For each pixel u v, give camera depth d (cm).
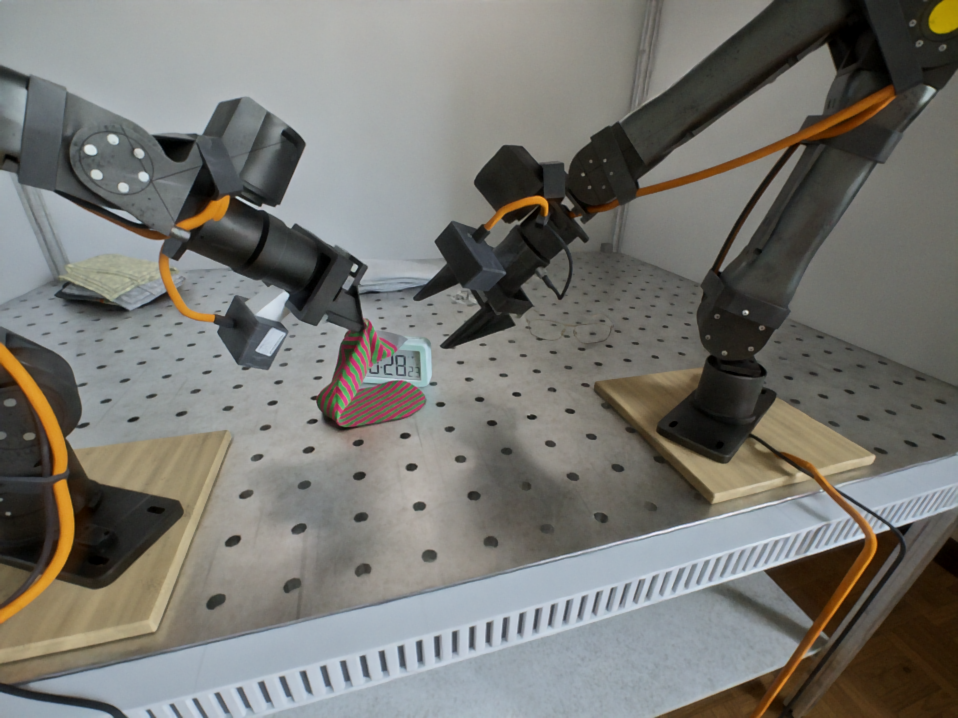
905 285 62.7
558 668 73.2
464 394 53.8
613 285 99.4
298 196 103.7
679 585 33.9
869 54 30.2
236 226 32.5
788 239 37.0
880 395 55.6
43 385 26.9
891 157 62.6
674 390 53.3
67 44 80.4
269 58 90.2
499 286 47.5
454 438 45.6
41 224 89.6
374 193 108.2
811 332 75.4
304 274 38.3
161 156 27.0
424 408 50.7
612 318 79.5
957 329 57.3
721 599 85.2
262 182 32.5
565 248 43.1
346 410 49.5
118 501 33.4
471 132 108.0
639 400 51.0
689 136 37.5
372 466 41.3
